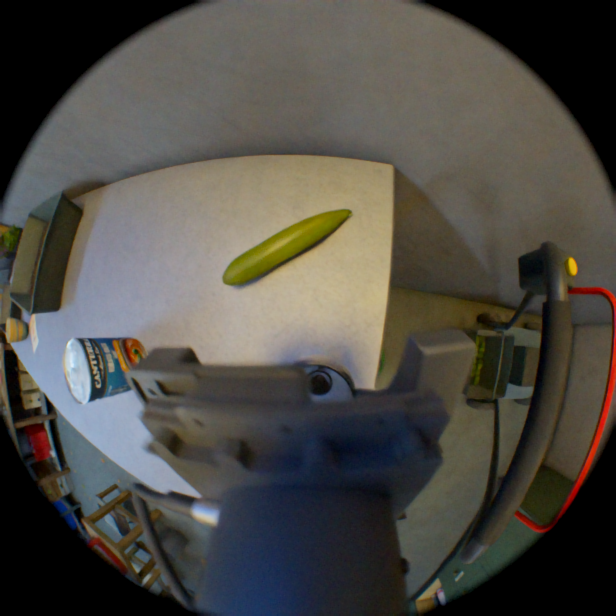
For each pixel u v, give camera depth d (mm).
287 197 273
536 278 176
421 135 197
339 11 66
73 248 323
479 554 79
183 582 942
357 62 120
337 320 253
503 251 413
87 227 321
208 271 274
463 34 53
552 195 176
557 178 143
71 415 287
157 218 294
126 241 298
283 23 81
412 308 1056
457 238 434
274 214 272
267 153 284
